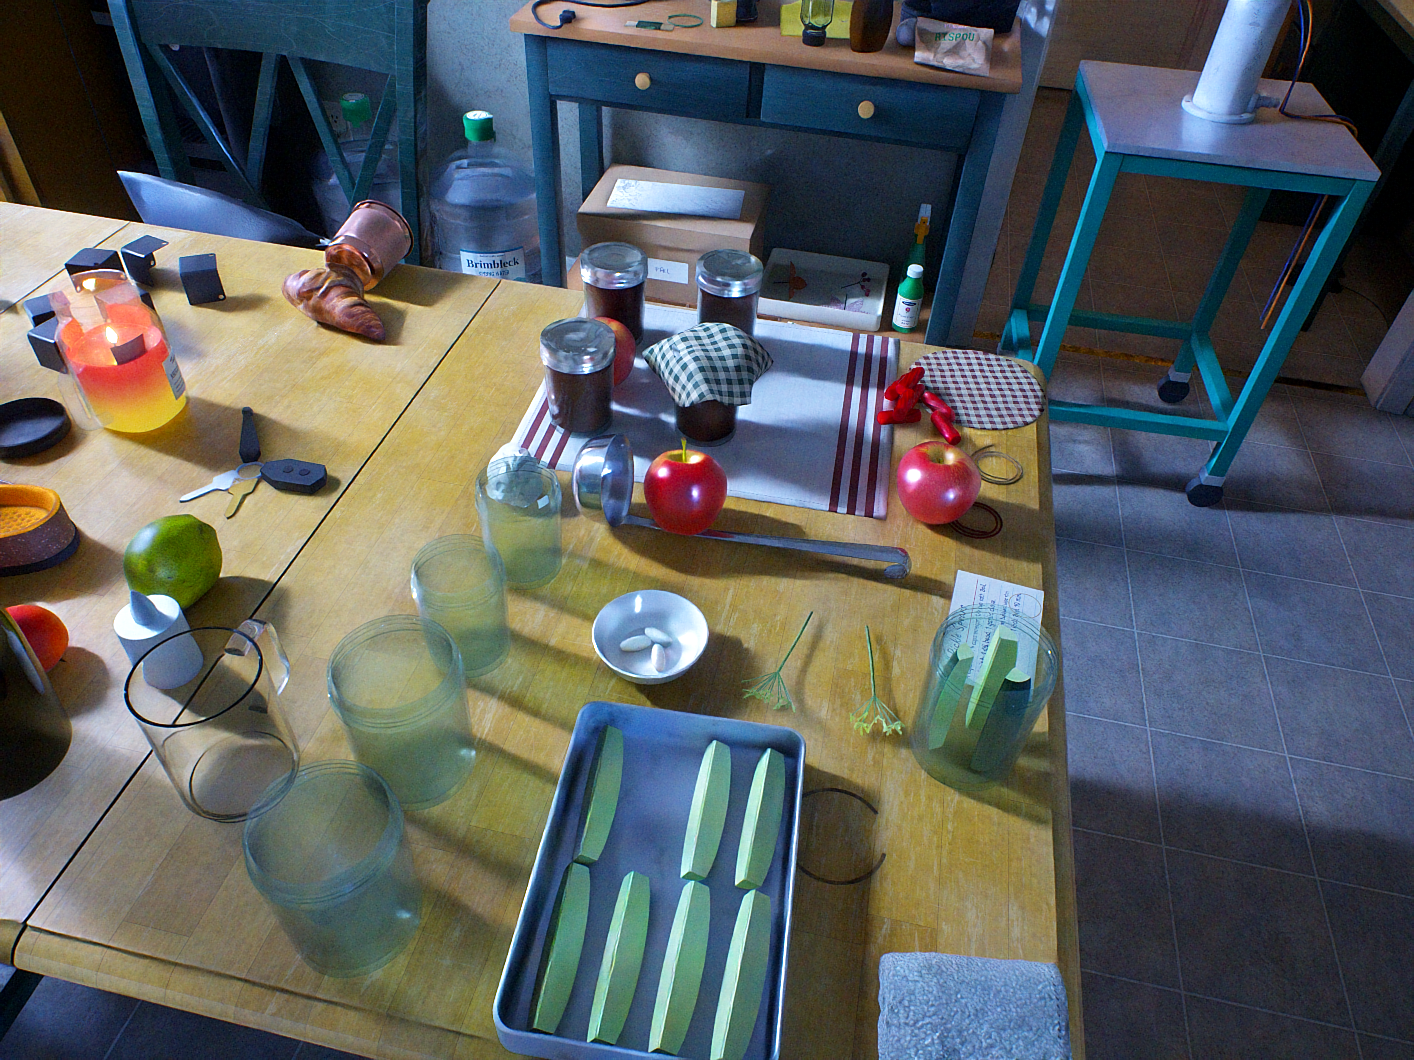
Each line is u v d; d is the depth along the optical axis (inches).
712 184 93.21
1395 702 70.61
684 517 34.45
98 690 29.89
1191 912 58.40
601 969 24.35
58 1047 50.18
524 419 40.38
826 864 26.96
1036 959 25.35
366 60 57.09
